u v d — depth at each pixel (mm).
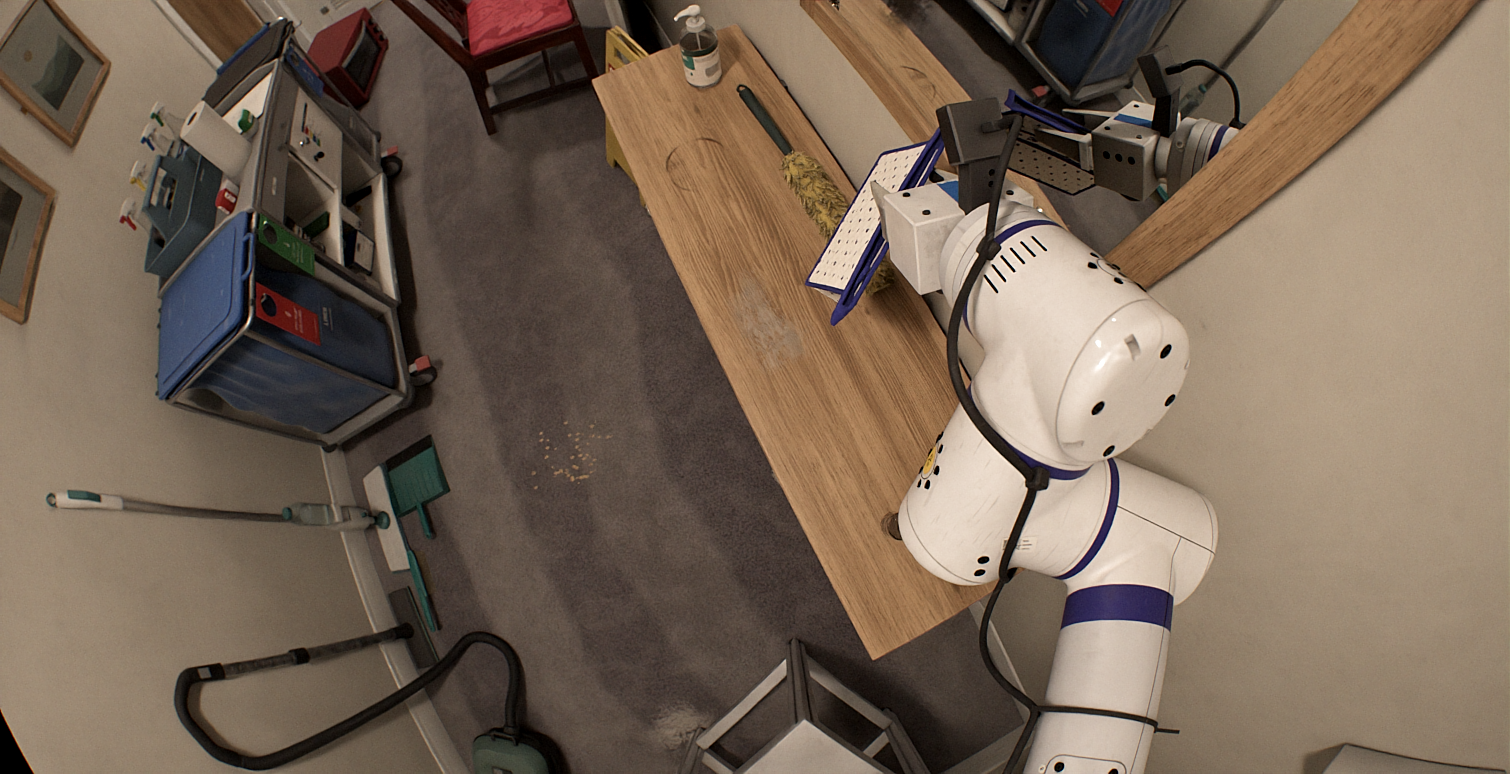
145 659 382
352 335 1240
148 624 443
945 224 385
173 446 757
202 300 743
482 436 1607
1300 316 252
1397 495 176
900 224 410
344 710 946
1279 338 278
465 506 1541
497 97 2014
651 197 933
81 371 457
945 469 334
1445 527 125
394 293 1536
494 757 1118
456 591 1457
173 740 330
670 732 1343
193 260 782
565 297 1740
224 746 467
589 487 1566
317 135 1221
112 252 614
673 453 1596
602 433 1613
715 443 1604
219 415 906
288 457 1268
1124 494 305
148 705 318
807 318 867
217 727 483
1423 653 122
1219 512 393
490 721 1326
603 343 1693
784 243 904
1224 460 373
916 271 407
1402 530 169
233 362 846
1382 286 173
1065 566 311
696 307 874
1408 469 166
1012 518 304
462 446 1597
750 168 948
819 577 1489
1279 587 314
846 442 812
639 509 1548
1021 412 282
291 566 1067
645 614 1457
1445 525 126
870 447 809
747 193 933
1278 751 292
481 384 1657
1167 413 440
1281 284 262
